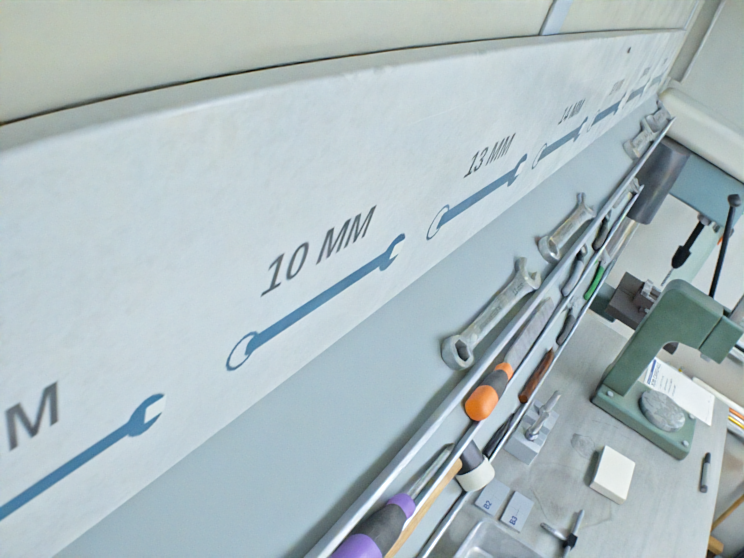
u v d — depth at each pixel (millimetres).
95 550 217
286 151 197
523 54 350
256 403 300
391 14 233
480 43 308
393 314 398
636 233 2125
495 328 472
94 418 185
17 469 162
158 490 247
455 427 639
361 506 304
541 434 1220
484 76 315
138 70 146
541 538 1062
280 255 234
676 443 1341
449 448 609
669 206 2033
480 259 498
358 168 251
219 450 275
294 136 196
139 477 235
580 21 484
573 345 1581
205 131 158
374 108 232
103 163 133
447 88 282
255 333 254
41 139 116
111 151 133
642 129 1094
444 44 290
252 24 171
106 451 202
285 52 193
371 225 299
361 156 247
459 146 345
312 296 286
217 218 186
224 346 238
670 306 1283
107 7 126
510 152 456
